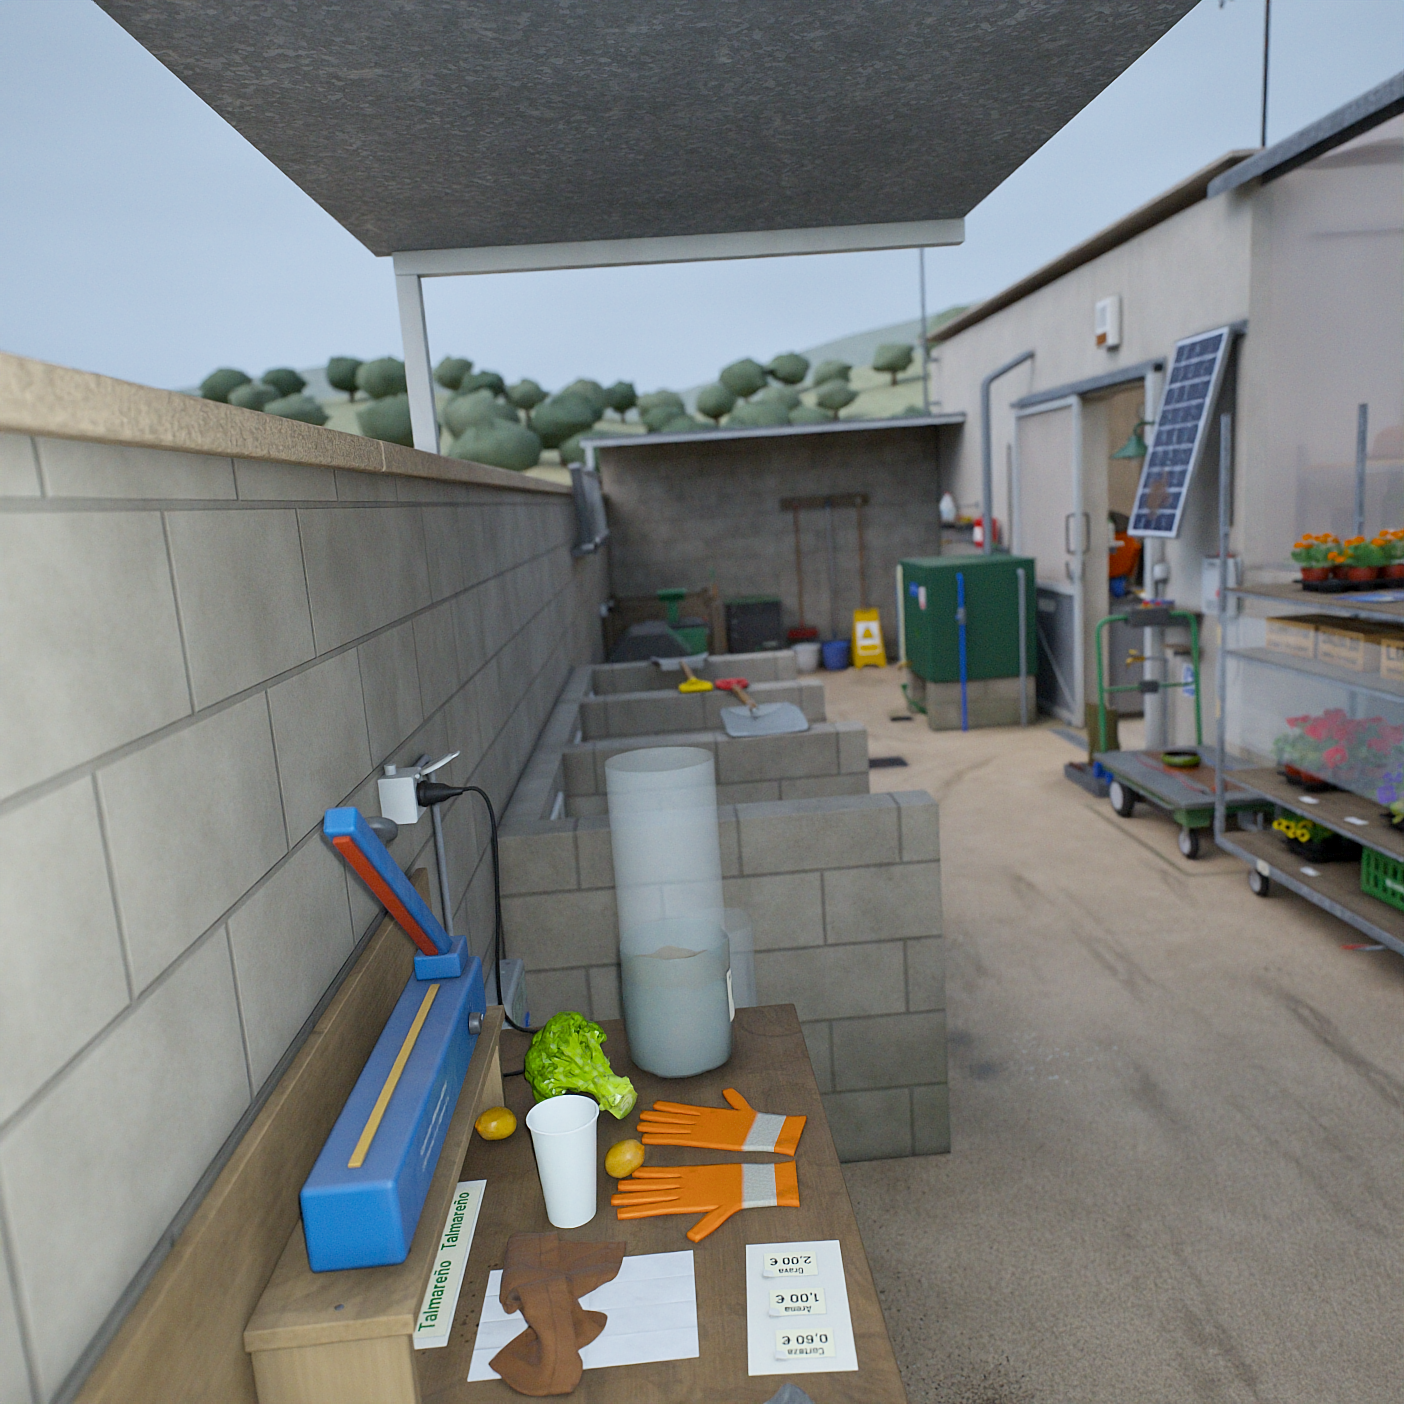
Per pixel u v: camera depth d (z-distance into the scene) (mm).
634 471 10964
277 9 1308
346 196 2060
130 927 926
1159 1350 2274
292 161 1846
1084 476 7572
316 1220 1059
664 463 10966
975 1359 2280
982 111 1833
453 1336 1237
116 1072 888
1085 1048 3468
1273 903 4503
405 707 1953
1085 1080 3286
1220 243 5540
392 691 1869
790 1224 1383
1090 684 7831
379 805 1731
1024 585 7822
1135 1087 3232
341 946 1486
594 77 1571
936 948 2867
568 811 3712
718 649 8901
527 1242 1359
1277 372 5307
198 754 1084
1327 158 4828
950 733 7934
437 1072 1266
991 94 1756
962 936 4379
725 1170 1491
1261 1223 2629
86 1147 838
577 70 1542
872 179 2184
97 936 874
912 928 2853
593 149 1883
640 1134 1601
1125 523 10677
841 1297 1252
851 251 2581
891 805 2798
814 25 1450
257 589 1277
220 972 1097
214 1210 983
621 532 11061
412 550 2109
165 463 1062
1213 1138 2967
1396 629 3932
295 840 1339
